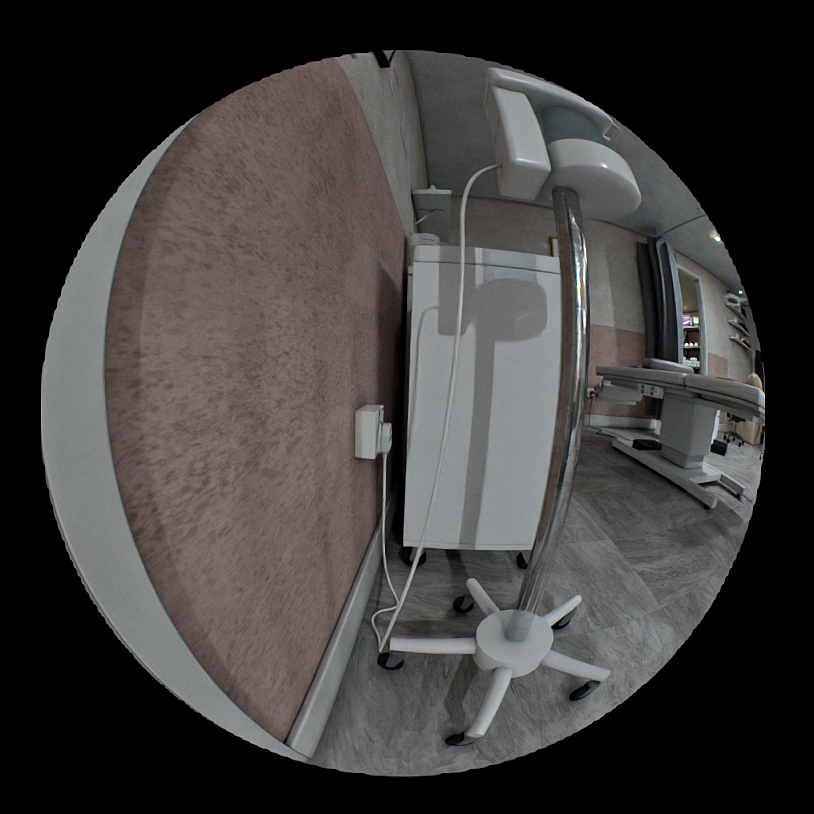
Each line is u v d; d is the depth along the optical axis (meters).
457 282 0.651
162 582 0.121
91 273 0.061
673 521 0.889
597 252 2.575
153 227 0.101
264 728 0.156
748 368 2.305
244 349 0.218
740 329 2.175
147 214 0.091
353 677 0.430
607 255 2.561
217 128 0.104
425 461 0.725
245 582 0.213
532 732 0.245
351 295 0.489
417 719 0.330
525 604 0.386
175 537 0.142
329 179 0.323
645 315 2.582
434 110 1.315
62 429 0.058
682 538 0.750
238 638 0.185
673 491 1.171
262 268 0.225
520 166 0.267
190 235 0.134
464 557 0.863
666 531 0.834
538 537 0.375
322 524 0.409
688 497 1.065
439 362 0.685
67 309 0.051
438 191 1.179
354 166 0.406
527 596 0.384
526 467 0.700
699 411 1.190
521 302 0.641
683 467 1.291
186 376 0.157
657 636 0.368
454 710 0.348
